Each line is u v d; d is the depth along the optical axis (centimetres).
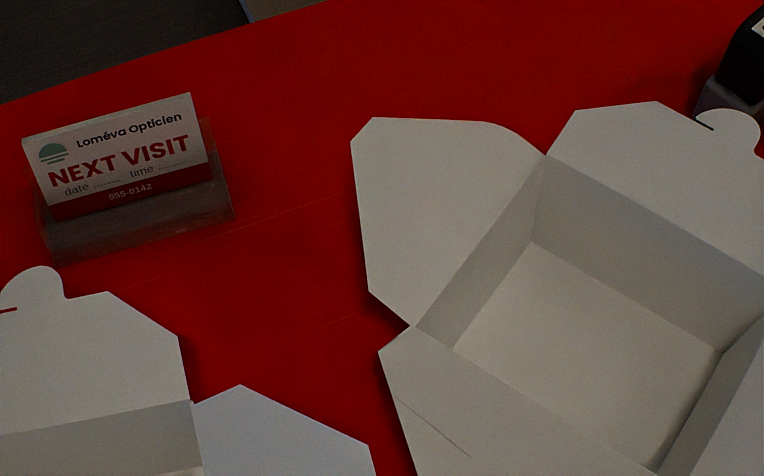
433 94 51.8
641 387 42.4
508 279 45.5
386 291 37.4
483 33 54.2
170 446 38.6
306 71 52.8
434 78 52.4
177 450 39.0
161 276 45.9
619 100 51.5
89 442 36.8
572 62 53.0
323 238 47.0
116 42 174.8
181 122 45.0
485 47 53.7
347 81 52.4
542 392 42.4
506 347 43.6
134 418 36.1
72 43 175.0
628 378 42.7
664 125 41.6
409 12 55.2
